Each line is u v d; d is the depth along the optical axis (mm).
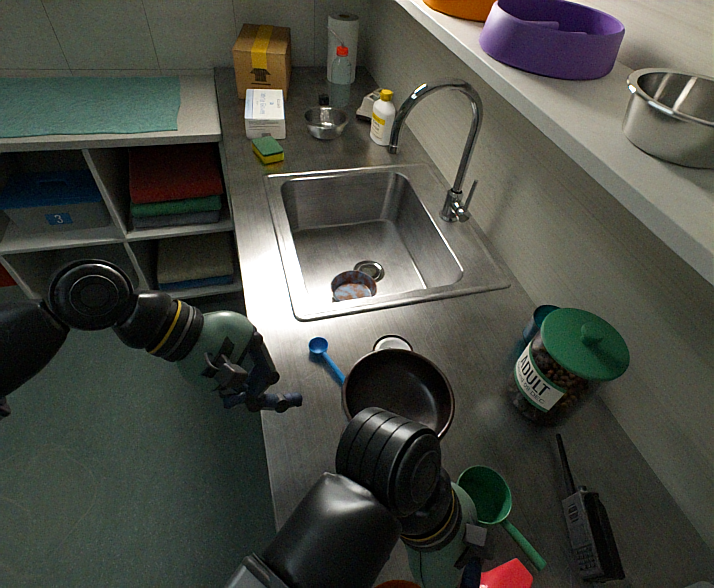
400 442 270
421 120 1338
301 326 825
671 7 563
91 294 344
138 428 1555
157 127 1324
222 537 1346
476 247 1036
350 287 1131
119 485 1419
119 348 1773
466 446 692
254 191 1105
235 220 1020
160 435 1545
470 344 835
